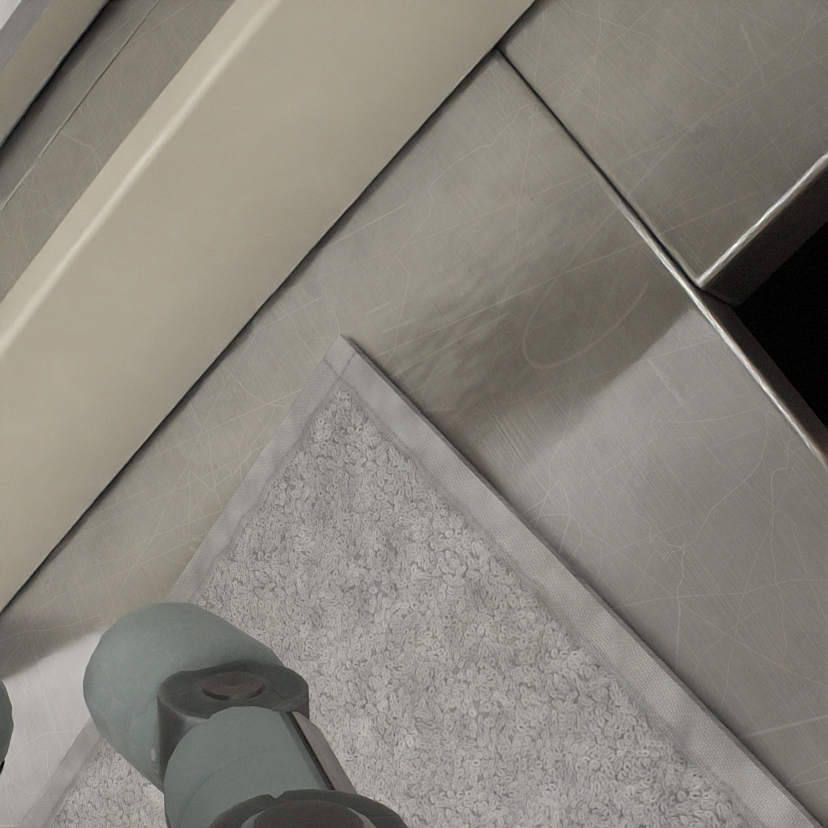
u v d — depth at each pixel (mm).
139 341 427
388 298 411
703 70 355
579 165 375
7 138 587
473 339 388
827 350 927
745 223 340
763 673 317
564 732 342
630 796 327
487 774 354
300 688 153
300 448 416
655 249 356
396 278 410
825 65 333
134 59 514
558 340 370
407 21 377
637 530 345
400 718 375
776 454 325
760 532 324
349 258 423
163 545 454
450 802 360
